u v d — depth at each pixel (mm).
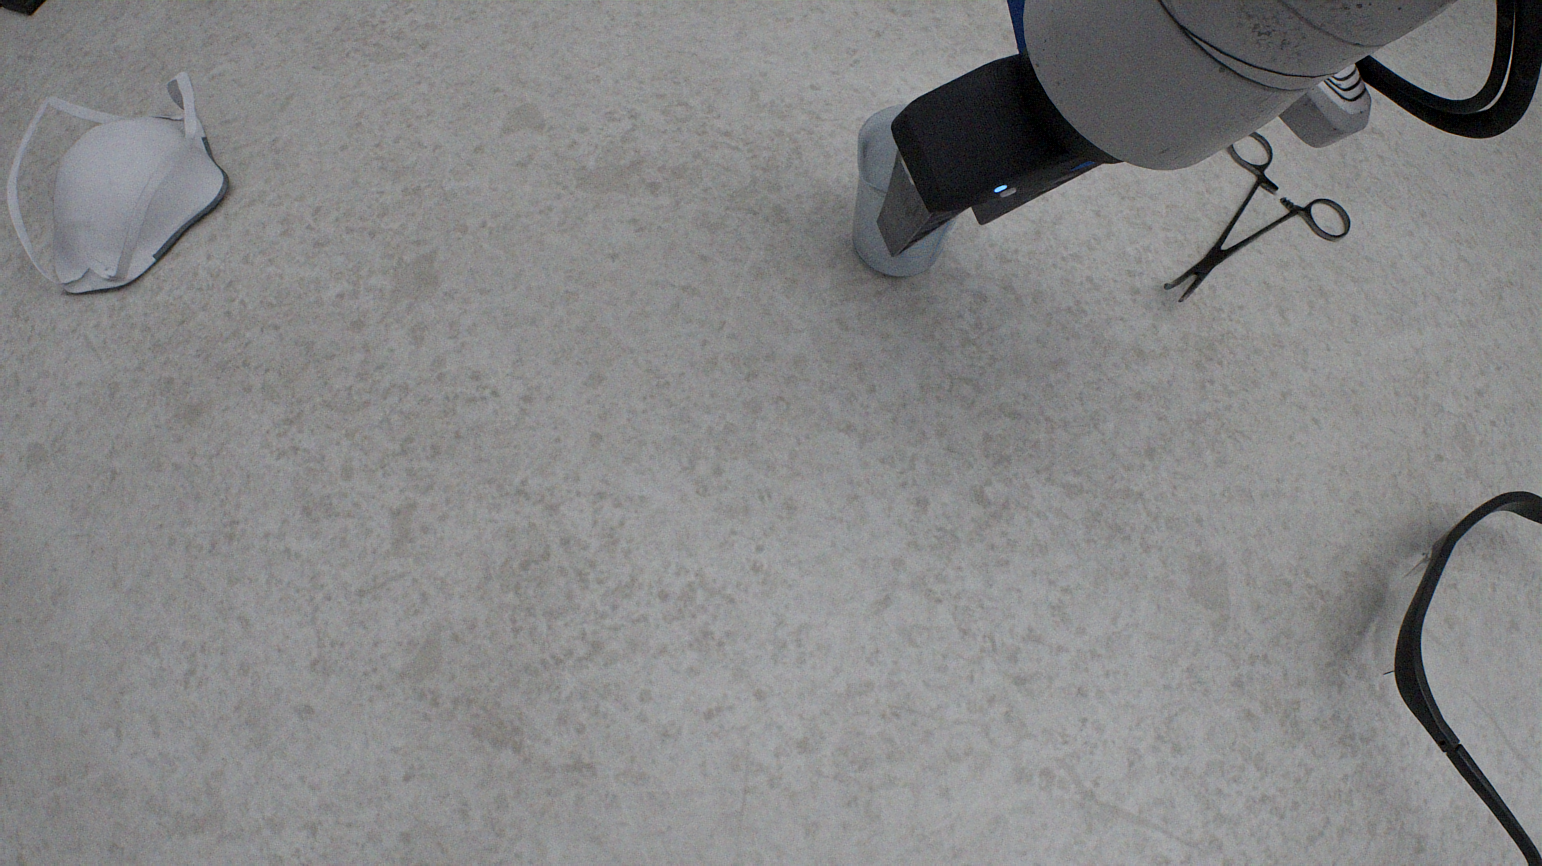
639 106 476
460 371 401
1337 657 360
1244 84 174
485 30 501
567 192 448
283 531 364
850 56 501
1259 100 180
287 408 389
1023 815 329
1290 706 350
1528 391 431
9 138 464
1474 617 369
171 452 376
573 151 460
